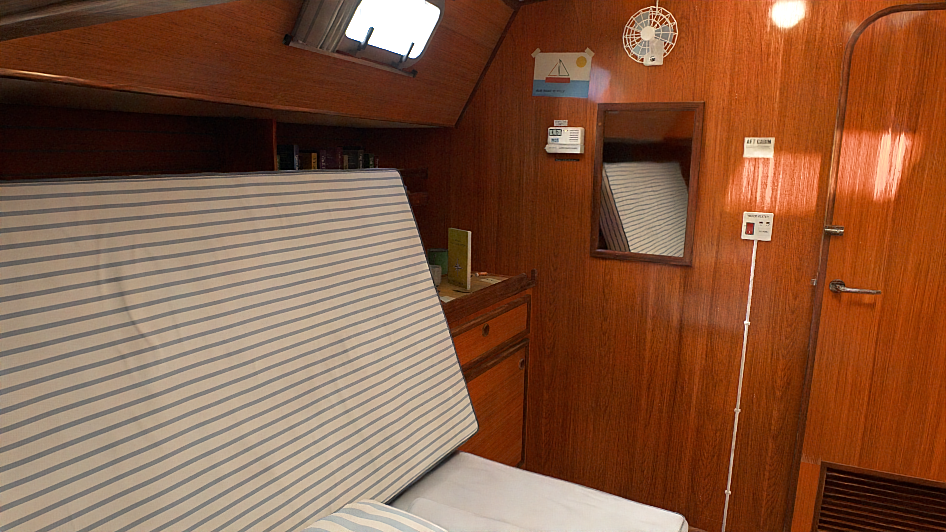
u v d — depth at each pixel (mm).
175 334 919
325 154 2008
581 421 2316
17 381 734
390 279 1377
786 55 1800
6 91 1027
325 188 1280
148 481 829
